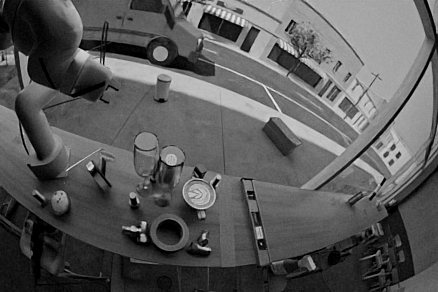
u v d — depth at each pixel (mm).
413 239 1092
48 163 236
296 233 518
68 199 255
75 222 248
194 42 3194
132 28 2660
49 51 72
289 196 649
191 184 437
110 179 383
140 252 293
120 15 2300
